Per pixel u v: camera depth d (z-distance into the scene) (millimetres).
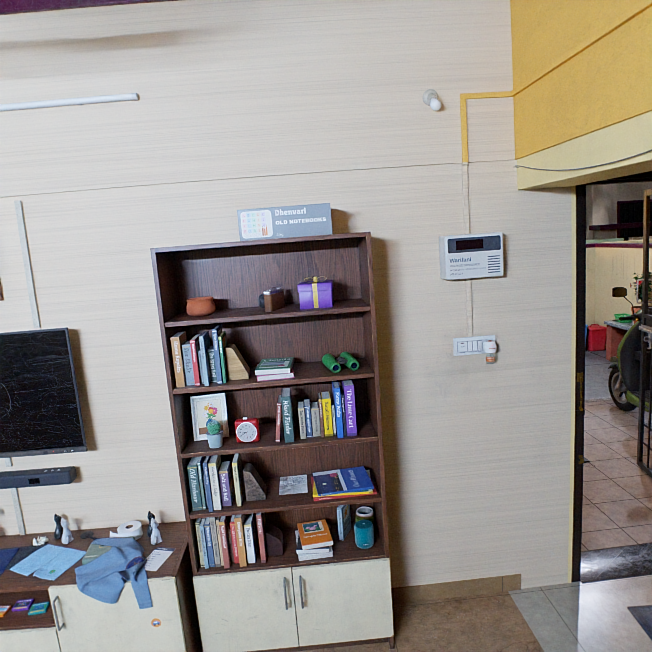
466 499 2539
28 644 2056
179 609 2070
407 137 2239
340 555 2258
